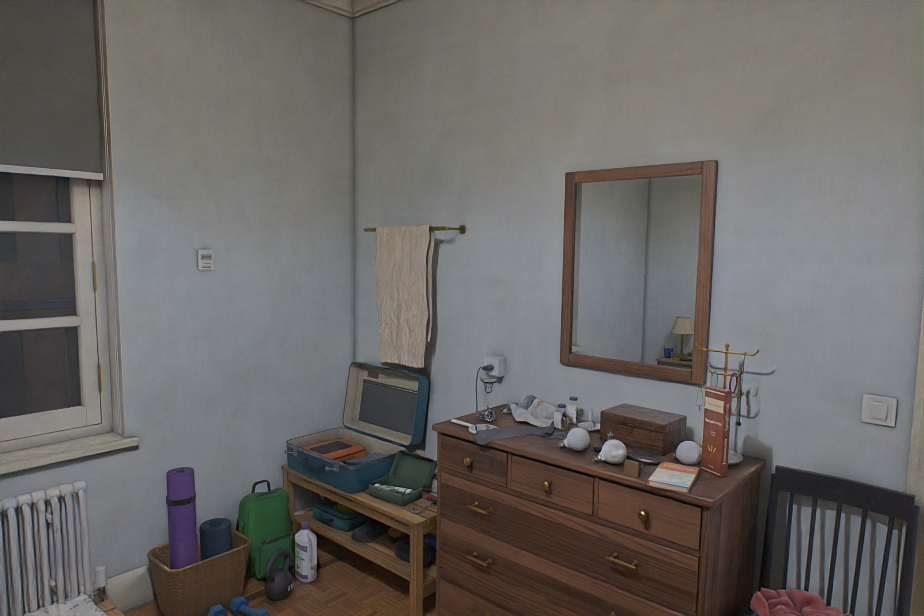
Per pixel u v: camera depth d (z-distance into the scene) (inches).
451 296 118.84
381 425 130.51
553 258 102.97
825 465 78.37
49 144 94.59
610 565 78.09
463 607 95.85
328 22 127.58
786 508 81.79
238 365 118.78
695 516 70.33
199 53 108.58
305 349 129.77
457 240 116.79
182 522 102.80
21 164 92.17
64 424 102.49
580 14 96.48
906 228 71.10
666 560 73.05
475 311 115.10
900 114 70.71
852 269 74.90
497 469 89.29
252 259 119.19
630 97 92.03
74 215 101.19
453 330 119.14
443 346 121.21
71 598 96.25
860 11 72.51
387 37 125.37
